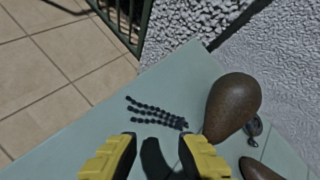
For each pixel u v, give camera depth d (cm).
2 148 44.0
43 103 52.1
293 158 22.6
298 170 22.1
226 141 18.1
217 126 14.3
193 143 7.7
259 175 14.7
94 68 64.5
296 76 21.3
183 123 15.0
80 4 72.9
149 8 38.5
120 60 71.5
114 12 80.4
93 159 6.0
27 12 60.7
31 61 55.1
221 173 5.6
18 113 48.2
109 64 68.2
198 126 17.1
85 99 58.5
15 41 55.1
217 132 14.4
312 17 16.2
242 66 26.8
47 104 52.5
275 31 19.5
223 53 28.1
